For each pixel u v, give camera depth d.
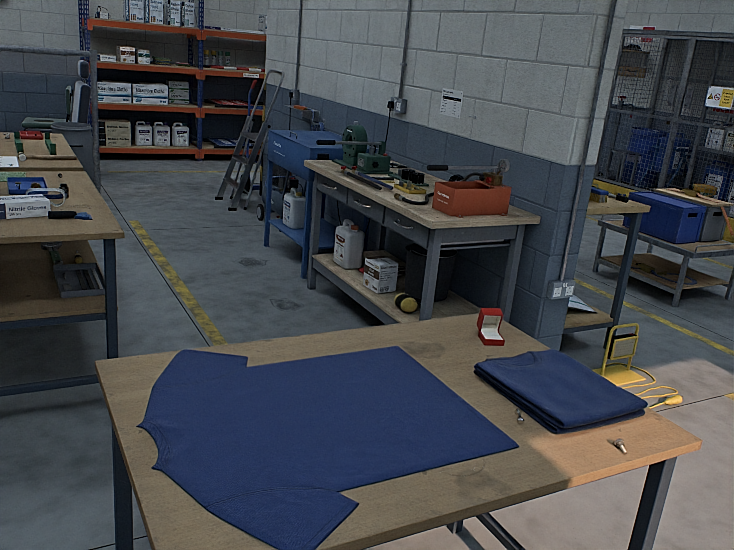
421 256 3.776
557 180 3.314
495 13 3.632
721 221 5.129
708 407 3.492
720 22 7.616
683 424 3.298
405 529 1.201
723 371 3.937
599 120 3.270
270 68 6.548
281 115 6.386
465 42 3.870
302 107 5.634
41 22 7.784
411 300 3.643
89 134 6.372
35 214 2.769
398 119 4.570
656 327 4.511
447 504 1.264
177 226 5.715
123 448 1.336
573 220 3.373
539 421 1.575
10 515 2.278
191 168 8.086
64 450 2.644
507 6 3.539
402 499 1.266
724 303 5.124
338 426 1.476
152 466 1.290
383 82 4.701
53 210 2.890
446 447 1.437
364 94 4.951
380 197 3.523
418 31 4.279
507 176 3.635
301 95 5.949
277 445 1.386
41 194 2.867
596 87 3.177
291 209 5.121
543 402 1.585
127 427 1.405
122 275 4.504
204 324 3.884
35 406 2.919
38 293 2.903
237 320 3.982
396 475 1.329
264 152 6.859
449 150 4.080
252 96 9.188
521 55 3.474
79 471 2.531
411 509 1.241
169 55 8.534
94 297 2.918
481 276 3.895
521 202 3.554
